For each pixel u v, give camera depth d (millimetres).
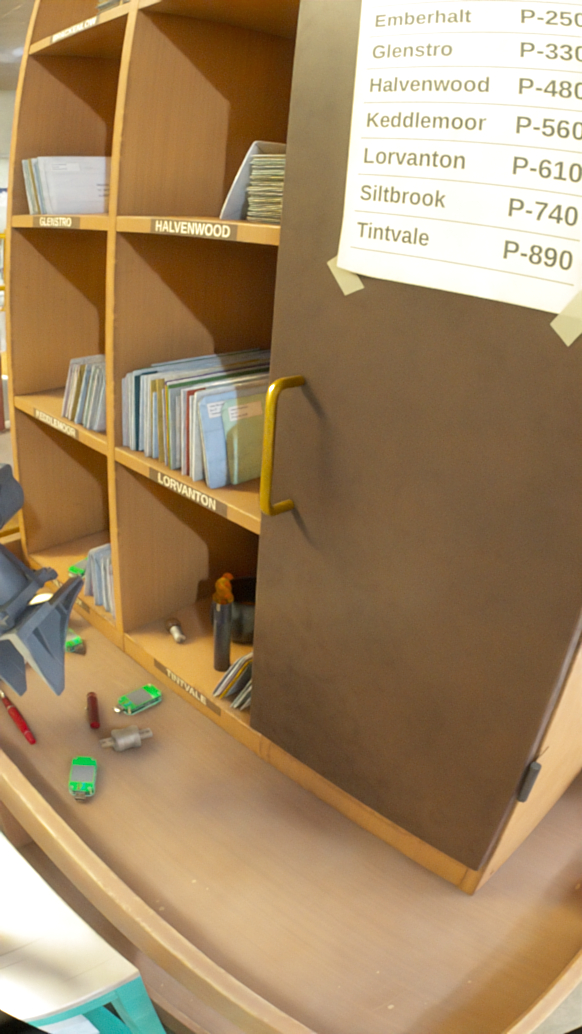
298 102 511
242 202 691
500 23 373
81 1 834
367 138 477
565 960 533
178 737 853
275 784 791
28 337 1038
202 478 797
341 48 467
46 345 1068
